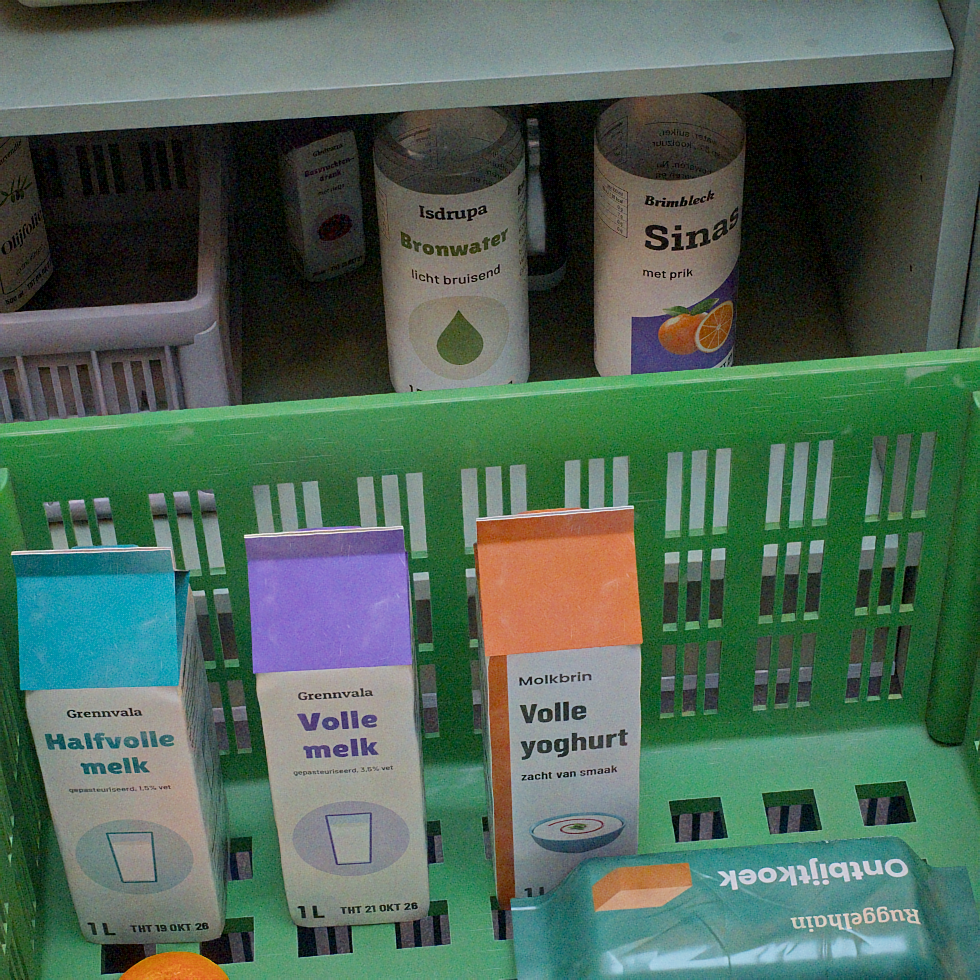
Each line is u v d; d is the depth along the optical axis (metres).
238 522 1.134
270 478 1.116
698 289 1.500
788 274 1.694
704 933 1.114
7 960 1.092
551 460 1.123
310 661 1.067
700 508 1.538
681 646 1.218
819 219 1.725
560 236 1.669
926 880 1.156
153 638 1.063
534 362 1.638
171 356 1.451
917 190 1.392
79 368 1.639
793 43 1.279
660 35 1.287
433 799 1.252
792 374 1.100
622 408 1.104
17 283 1.625
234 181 1.695
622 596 1.072
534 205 1.638
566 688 1.088
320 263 1.691
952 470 1.149
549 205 1.649
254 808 1.251
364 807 1.134
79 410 1.480
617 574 1.071
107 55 1.289
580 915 1.132
